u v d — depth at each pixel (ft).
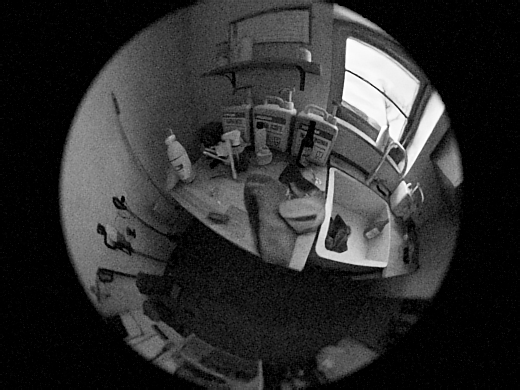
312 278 2.952
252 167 1.632
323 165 1.634
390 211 1.120
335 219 1.853
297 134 1.437
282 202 1.273
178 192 1.388
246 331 1.413
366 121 1.163
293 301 2.443
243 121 1.640
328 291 2.445
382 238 1.042
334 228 1.708
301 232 1.063
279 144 1.720
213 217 1.149
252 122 1.720
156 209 2.277
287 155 1.802
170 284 1.902
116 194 0.688
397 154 0.864
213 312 1.945
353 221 1.882
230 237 1.087
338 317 1.186
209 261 3.339
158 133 1.616
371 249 1.268
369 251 1.306
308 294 2.552
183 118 2.140
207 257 3.420
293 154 1.752
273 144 1.776
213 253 3.537
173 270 2.650
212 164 1.592
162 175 2.335
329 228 1.769
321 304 2.100
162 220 2.674
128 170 1.037
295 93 1.317
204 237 3.860
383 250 0.834
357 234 1.696
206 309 1.973
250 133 1.845
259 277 3.115
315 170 1.626
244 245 1.046
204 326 1.182
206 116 2.480
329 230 1.693
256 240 1.078
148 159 1.648
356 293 1.813
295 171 1.435
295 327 1.468
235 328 1.488
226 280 2.976
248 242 1.065
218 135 2.659
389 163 0.984
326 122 1.148
